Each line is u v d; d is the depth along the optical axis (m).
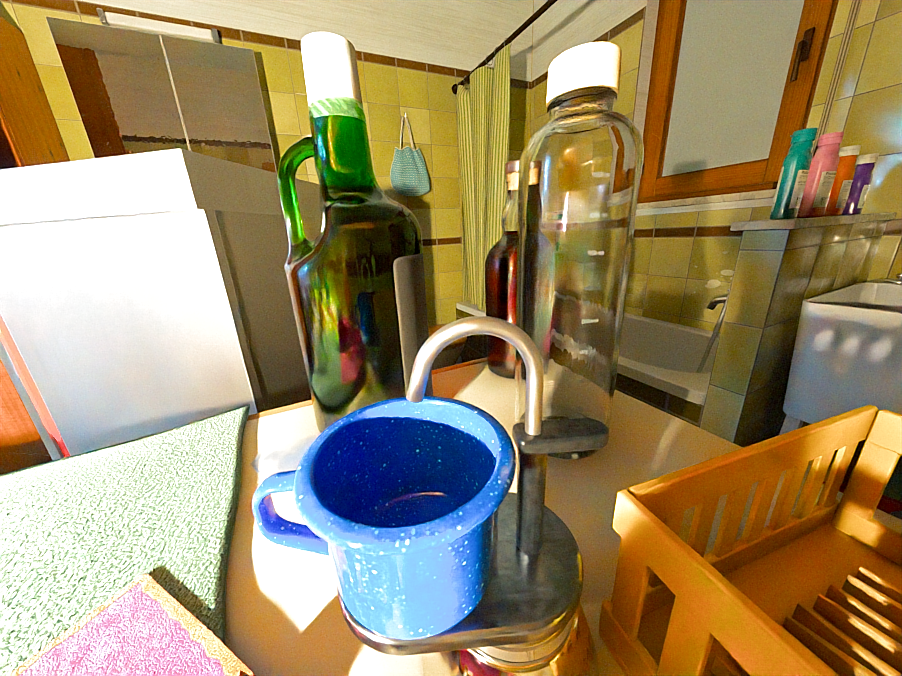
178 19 1.455
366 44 1.798
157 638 0.149
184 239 0.464
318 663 0.143
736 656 0.087
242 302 0.514
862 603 0.140
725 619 0.089
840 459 0.171
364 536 0.077
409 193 2.002
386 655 0.145
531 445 0.104
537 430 0.107
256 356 0.543
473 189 2.026
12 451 0.961
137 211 0.449
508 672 0.105
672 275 1.648
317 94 0.234
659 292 1.723
